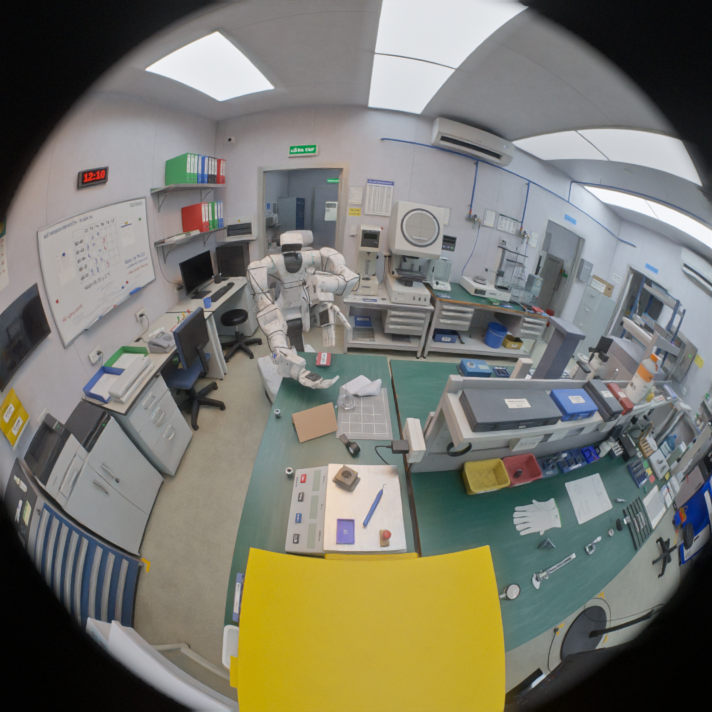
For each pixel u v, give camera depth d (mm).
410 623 130
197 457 1459
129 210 967
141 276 1345
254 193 2192
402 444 663
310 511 587
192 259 1810
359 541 499
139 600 406
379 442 886
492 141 1633
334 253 1335
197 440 1581
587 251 2465
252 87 939
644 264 1710
